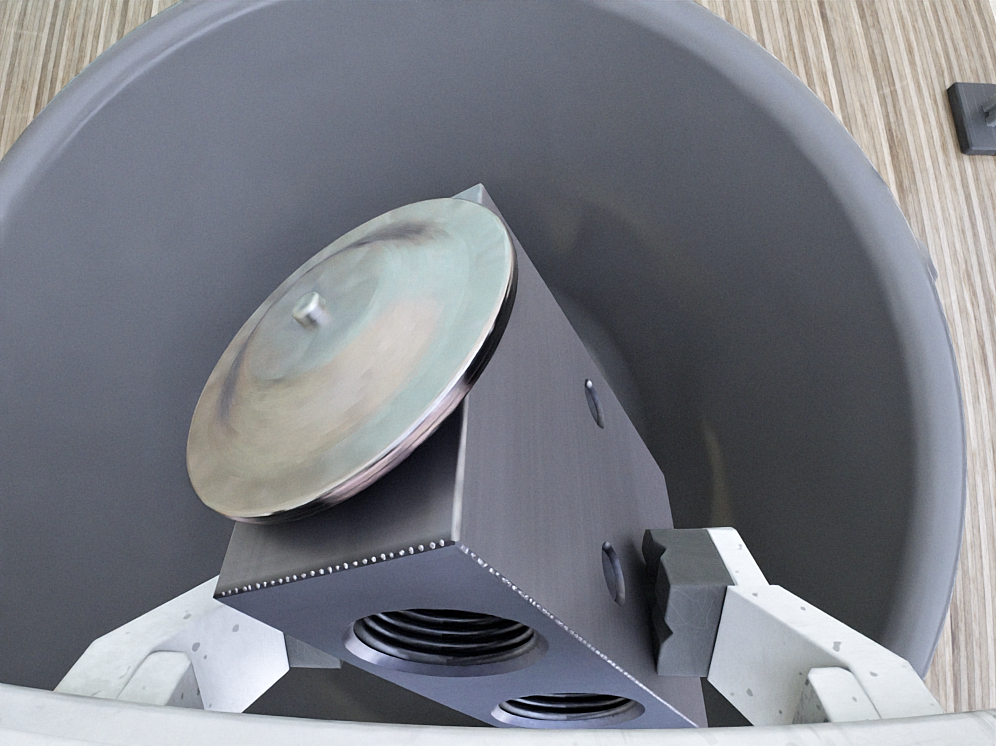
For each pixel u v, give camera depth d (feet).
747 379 0.878
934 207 1.418
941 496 0.548
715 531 0.316
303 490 0.181
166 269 0.872
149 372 0.908
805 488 0.738
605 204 0.970
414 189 1.065
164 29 0.640
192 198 0.835
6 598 0.618
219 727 0.167
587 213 1.021
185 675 0.214
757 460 0.856
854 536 0.635
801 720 0.217
